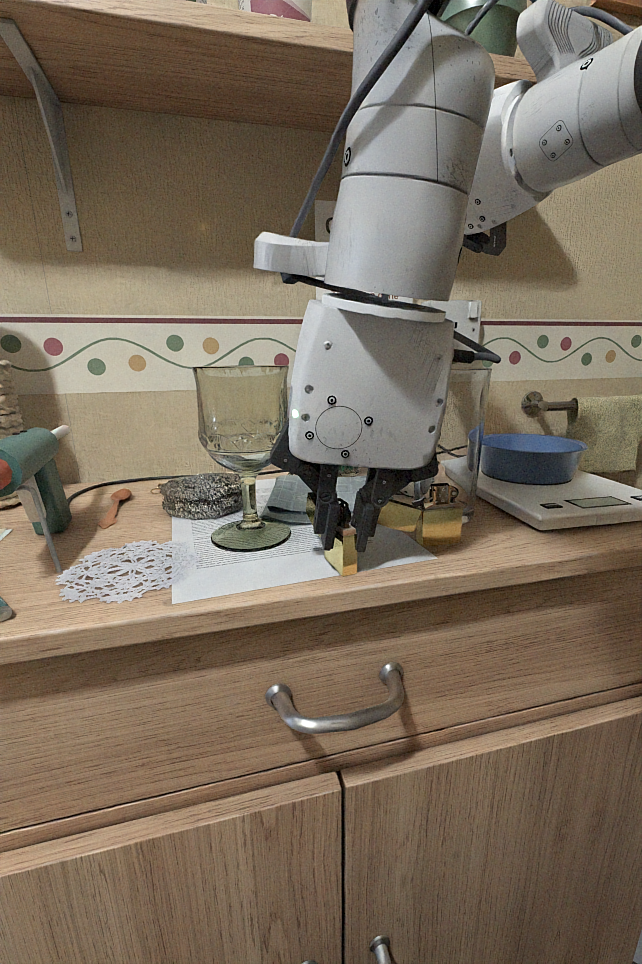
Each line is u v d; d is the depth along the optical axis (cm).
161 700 32.3
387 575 33.6
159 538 41.1
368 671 36.4
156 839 33.0
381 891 41.0
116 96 49.7
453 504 38.2
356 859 39.0
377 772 37.7
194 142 55.1
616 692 45.2
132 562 35.9
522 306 72.1
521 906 47.5
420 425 28.0
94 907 33.2
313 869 38.0
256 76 46.5
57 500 41.4
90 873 32.3
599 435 74.1
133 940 35.0
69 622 28.1
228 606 29.8
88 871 32.2
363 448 28.3
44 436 39.6
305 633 33.9
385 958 41.6
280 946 39.6
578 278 73.3
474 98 19.9
